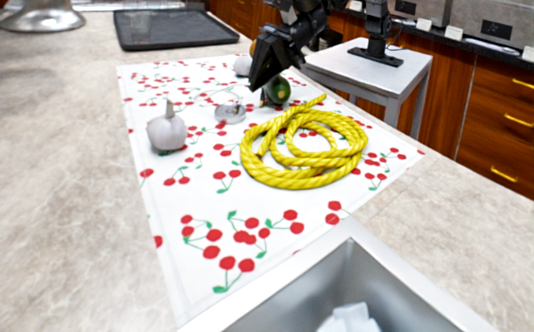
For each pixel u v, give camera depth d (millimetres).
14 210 217
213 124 445
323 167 380
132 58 612
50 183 247
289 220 295
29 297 169
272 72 537
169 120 356
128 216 241
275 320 215
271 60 535
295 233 279
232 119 457
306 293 244
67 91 411
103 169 286
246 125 465
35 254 190
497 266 261
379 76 781
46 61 484
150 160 327
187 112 460
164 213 258
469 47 1490
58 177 256
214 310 182
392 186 382
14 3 818
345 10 2126
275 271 230
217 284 204
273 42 510
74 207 231
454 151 1556
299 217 302
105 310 167
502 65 1401
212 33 932
